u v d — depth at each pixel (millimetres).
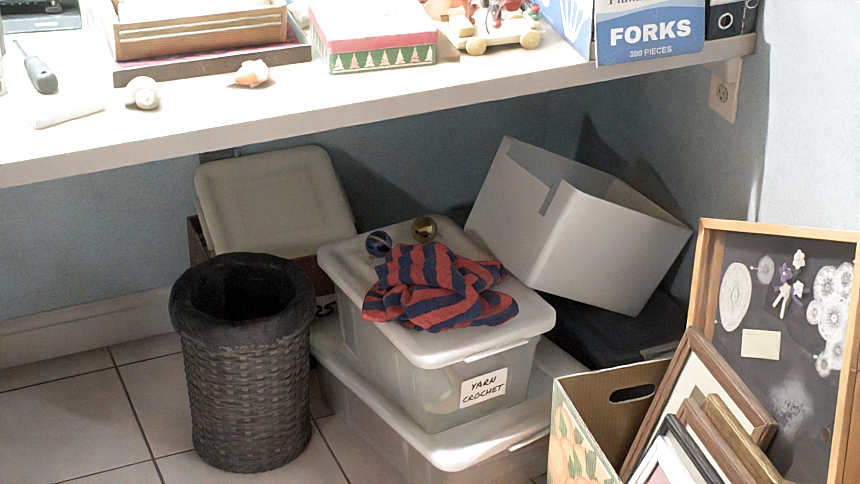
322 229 2830
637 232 2588
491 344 2412
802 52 2266
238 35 2212
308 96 2140
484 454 2466
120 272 2926
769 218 2441
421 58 2227
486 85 2204
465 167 3140
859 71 2147
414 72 2216
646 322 2705
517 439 2504
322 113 2113
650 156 2774
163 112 2089
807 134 2296
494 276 2510
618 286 2637
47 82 2121
